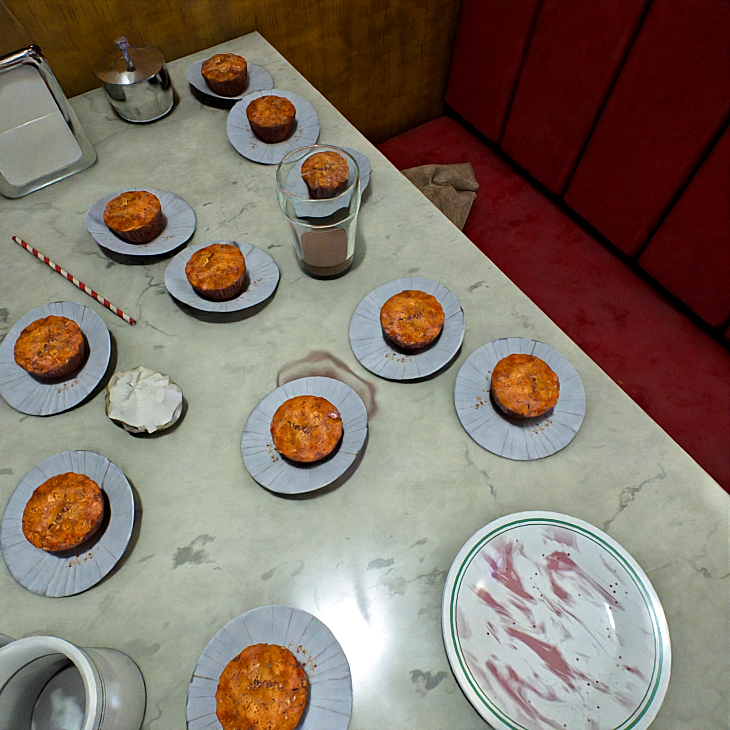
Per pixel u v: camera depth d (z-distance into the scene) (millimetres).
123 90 661
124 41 647
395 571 434
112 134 701
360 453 484
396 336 507
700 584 428
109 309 564
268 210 632
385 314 517
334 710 387
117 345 542
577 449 484
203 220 625
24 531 420
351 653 406
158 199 597
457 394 501
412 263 591
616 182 881
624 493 464
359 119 1064
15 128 591
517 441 487
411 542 445
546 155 976
